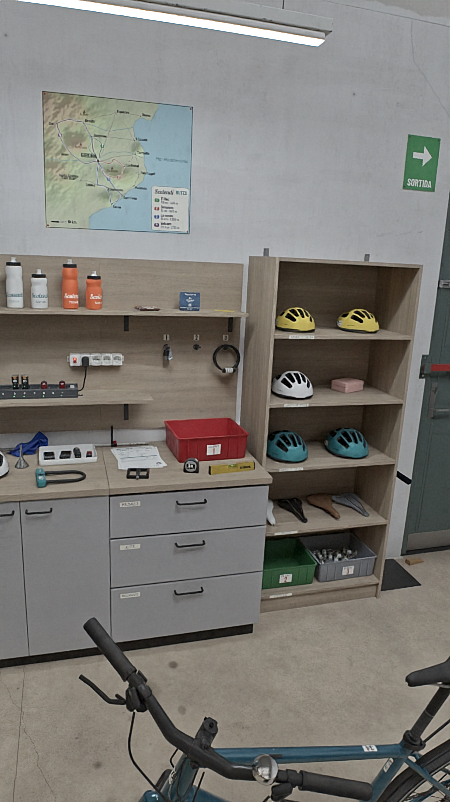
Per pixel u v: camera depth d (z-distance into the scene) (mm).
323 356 3141
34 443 2747
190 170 2701
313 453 3044
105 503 2391
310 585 3094
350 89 2814
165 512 2480
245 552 2648
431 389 3452
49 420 2807
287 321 2733
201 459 2728
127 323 2787
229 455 2772
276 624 2932
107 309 2655
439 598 3221
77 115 2504
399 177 3008
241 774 1022
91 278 2571
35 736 2164
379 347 3113
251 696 2430
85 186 2590
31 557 2361
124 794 1943
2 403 2497
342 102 2820
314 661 2665
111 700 1073
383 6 2751
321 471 3330
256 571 2709
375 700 2433
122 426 2919
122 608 2543
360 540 3360
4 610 2388
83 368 2788
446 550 3782
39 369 2730
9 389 2579
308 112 2786
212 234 2811
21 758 2062
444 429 3562
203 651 2702
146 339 2838
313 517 3081
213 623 2702
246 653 2702
